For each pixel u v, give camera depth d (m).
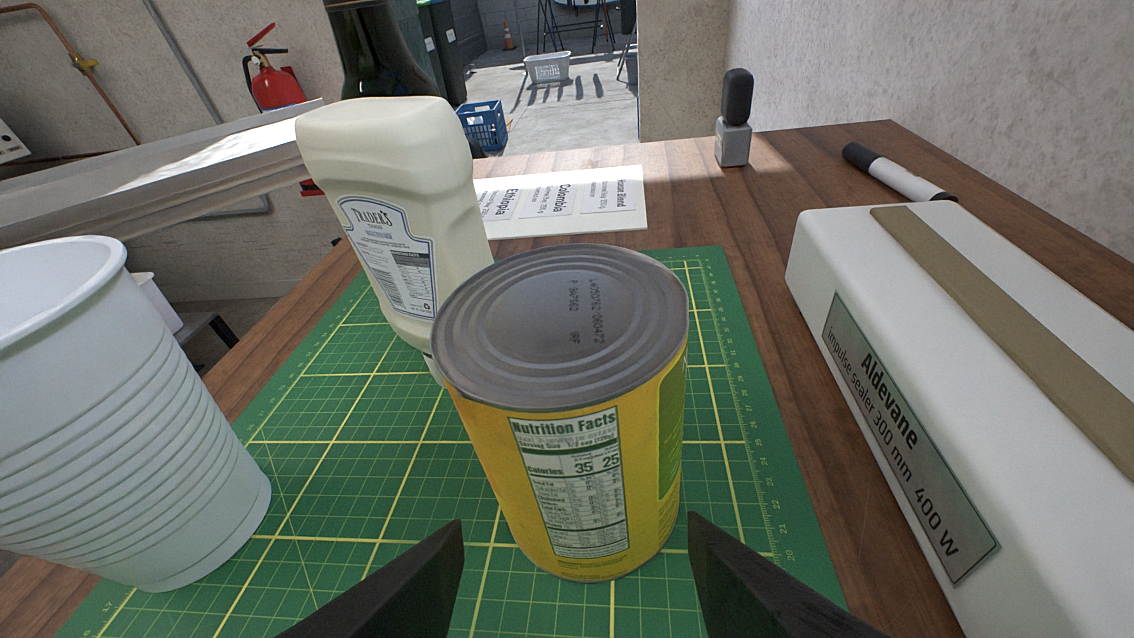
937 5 0.432
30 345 0.116
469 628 0.157
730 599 0.071
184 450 0.161
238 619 0.169
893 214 0.228
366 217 0.186
